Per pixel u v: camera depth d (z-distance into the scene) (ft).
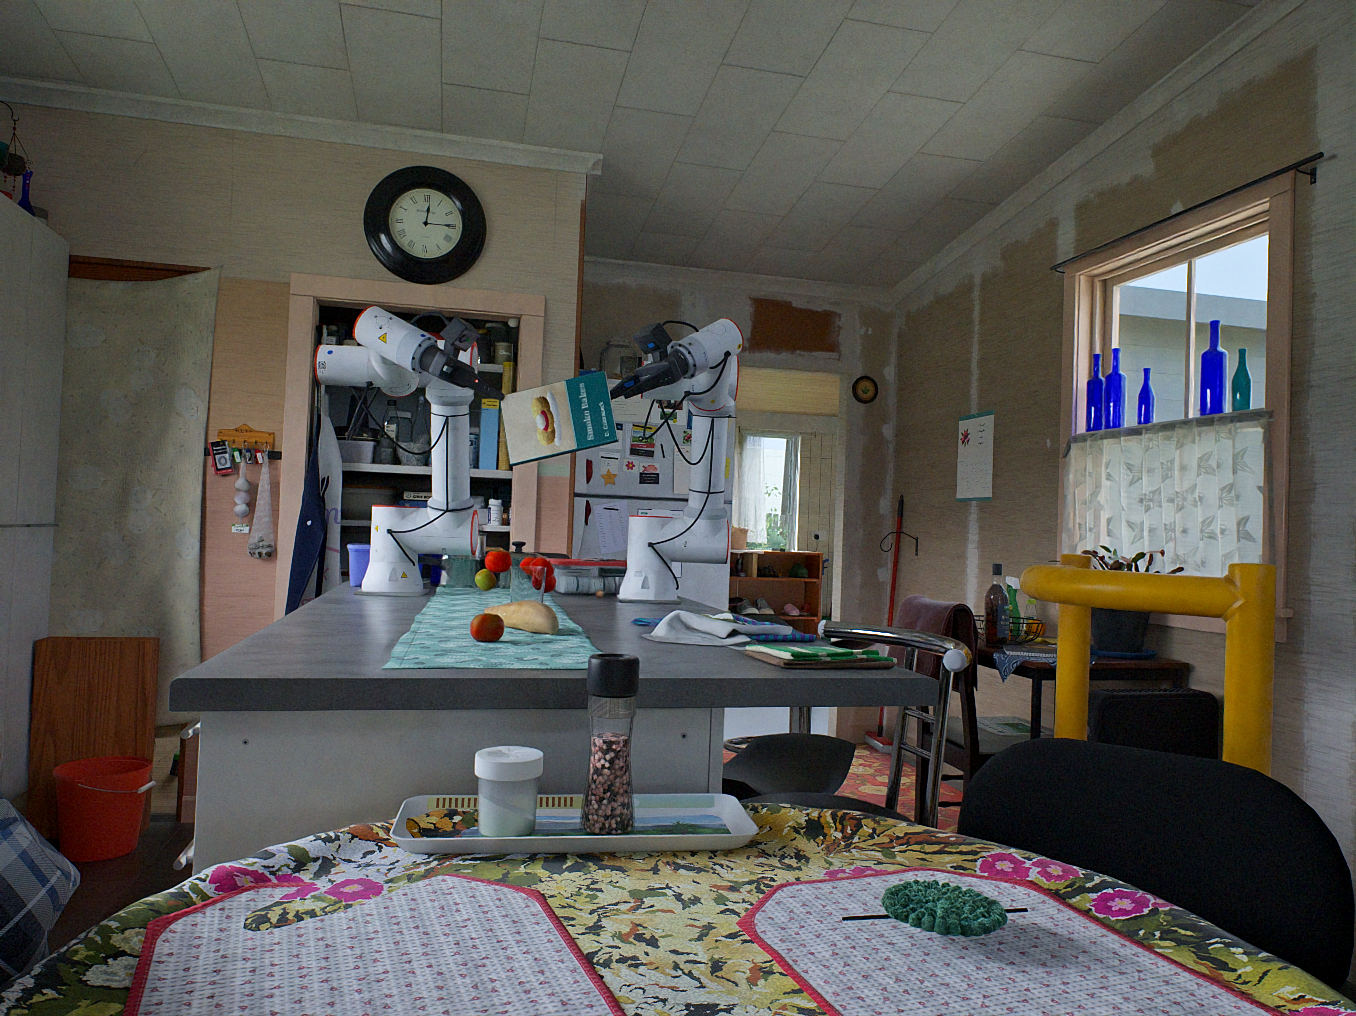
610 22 9.619
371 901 2.778
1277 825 3.157
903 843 3.397
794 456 24.483
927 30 9.693
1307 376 8.736
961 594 14.449
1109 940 2.695
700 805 3.748
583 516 13.253
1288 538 8.859
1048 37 9.786
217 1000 2.181
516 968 2.393
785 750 7.146
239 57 10.267
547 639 5.118
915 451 16.086
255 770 3.654
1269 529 9.001
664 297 16.035
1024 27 9.630
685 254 15.419
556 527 12.200
